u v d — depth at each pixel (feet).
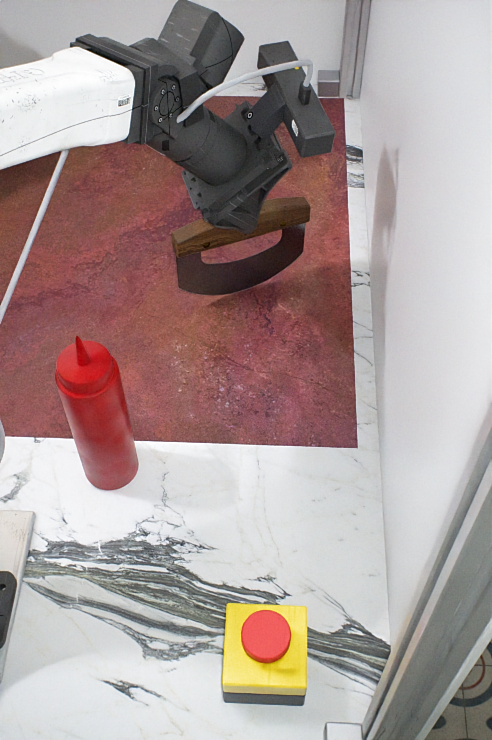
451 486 1.712
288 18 3.773
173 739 2.326
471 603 1.360
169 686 2.409
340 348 3.111
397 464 2.446
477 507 1.091
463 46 1.727
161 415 2.944
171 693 2.397
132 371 3.055
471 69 1.648
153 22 3.816
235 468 2.822
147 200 3.578
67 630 2.505
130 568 2.617
